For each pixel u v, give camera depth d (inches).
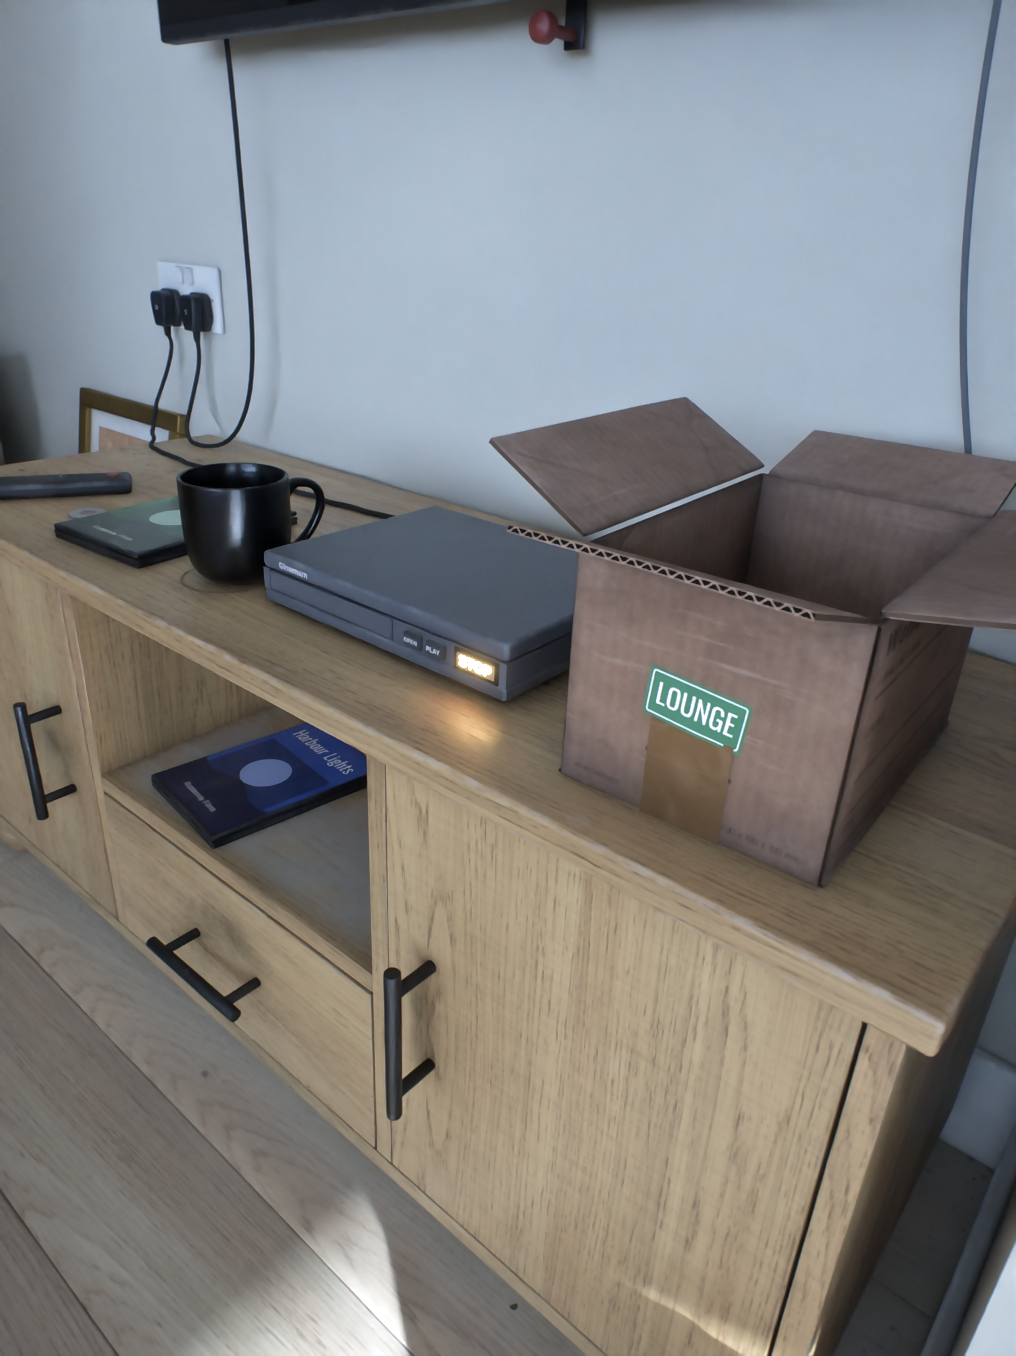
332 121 40.64
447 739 22.91
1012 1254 15.27
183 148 47.79
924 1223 32.72
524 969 23.00
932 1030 15.40
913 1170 28.62
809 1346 20.53
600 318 34.99
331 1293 29.82
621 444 22.40
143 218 51.91
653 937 19.73
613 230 33.53
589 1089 22.78
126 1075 36.96
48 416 66.80
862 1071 17.26
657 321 33.51
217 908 33.76
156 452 48.23
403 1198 32.80
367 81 38.71
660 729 19.38
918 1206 33.31
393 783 24.18
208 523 29.86
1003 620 14.70
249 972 33.66
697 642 18.17
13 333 66.37
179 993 40.89
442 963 25.29
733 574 25.96
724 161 30.22
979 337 27.03
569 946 21.61
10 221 61.70
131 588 31.05
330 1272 30.41
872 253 28.20
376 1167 33.83
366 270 42.06
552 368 37.11
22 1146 34.01
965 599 15.87
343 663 26.54
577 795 20.90
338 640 27.95
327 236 43.01
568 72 32.79
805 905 17.80
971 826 20.42
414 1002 26.86
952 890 18.39
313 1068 32.65
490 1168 26.96
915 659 18.88
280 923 31.14
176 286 51.27
